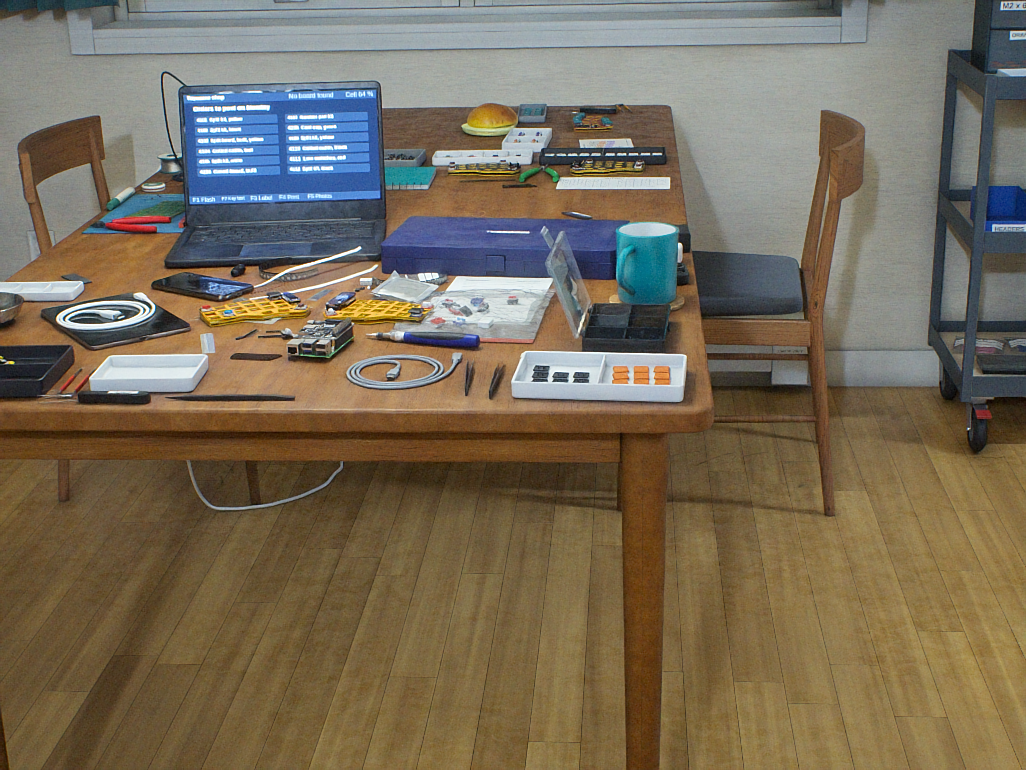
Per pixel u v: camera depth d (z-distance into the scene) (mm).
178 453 1828
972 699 2496
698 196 3779
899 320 3848
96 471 3500
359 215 2474
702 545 3059
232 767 2365
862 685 2545
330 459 1816
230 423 1702
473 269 2183
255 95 2442
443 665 2641
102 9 3811
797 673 2587
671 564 2983
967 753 2352
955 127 3676
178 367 1825
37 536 3177
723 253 3408
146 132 3826
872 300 3836
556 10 3813
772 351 3830
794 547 3040
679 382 1731
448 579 2947
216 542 3128
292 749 2408
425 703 2526
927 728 2419
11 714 2526
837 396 3841
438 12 3836
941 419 3675
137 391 1725
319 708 2520
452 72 3720
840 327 3866
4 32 3767
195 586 2945
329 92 2446
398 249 2194
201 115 2442
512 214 2537
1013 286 3797
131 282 2200
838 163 2911
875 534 3087
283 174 2460
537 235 2225
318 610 2841
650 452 1765
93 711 2528
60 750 2422
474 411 1677
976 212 3288
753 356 3499
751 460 3465
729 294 3106
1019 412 3706
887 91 3659
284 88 2443
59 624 2815
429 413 1681
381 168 2466
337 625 2785
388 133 3264
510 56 3696
